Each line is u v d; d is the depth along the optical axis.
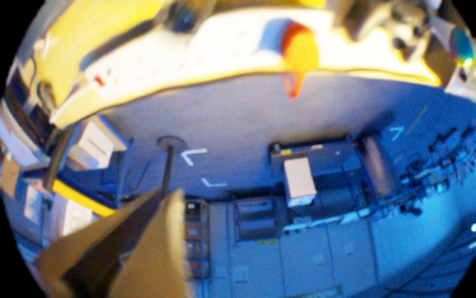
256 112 1.469
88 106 0.233
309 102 1.396
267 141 1.845
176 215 0.077
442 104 1.301
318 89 1.275
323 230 3.041
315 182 3.079
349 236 2.867
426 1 0.069
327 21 0.138
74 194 0.520
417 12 0.084
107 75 0.163
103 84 0.169
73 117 0.243
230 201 3.613
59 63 0.135
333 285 2.363
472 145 1.679
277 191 3.288
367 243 2.691
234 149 1.930
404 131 1.844
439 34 0.085
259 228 3.239
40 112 0.918
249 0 0.146
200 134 1.662
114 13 0.121
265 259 2.878
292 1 0.146
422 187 2.737
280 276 2.652
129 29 0.148
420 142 2.186
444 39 0.078
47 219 2.667
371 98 1.345
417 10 0.081
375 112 1.512
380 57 0.199
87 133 1.015
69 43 0.120
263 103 1.386
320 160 1.887
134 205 0.064
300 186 1.642
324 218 2.537
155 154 1.899
